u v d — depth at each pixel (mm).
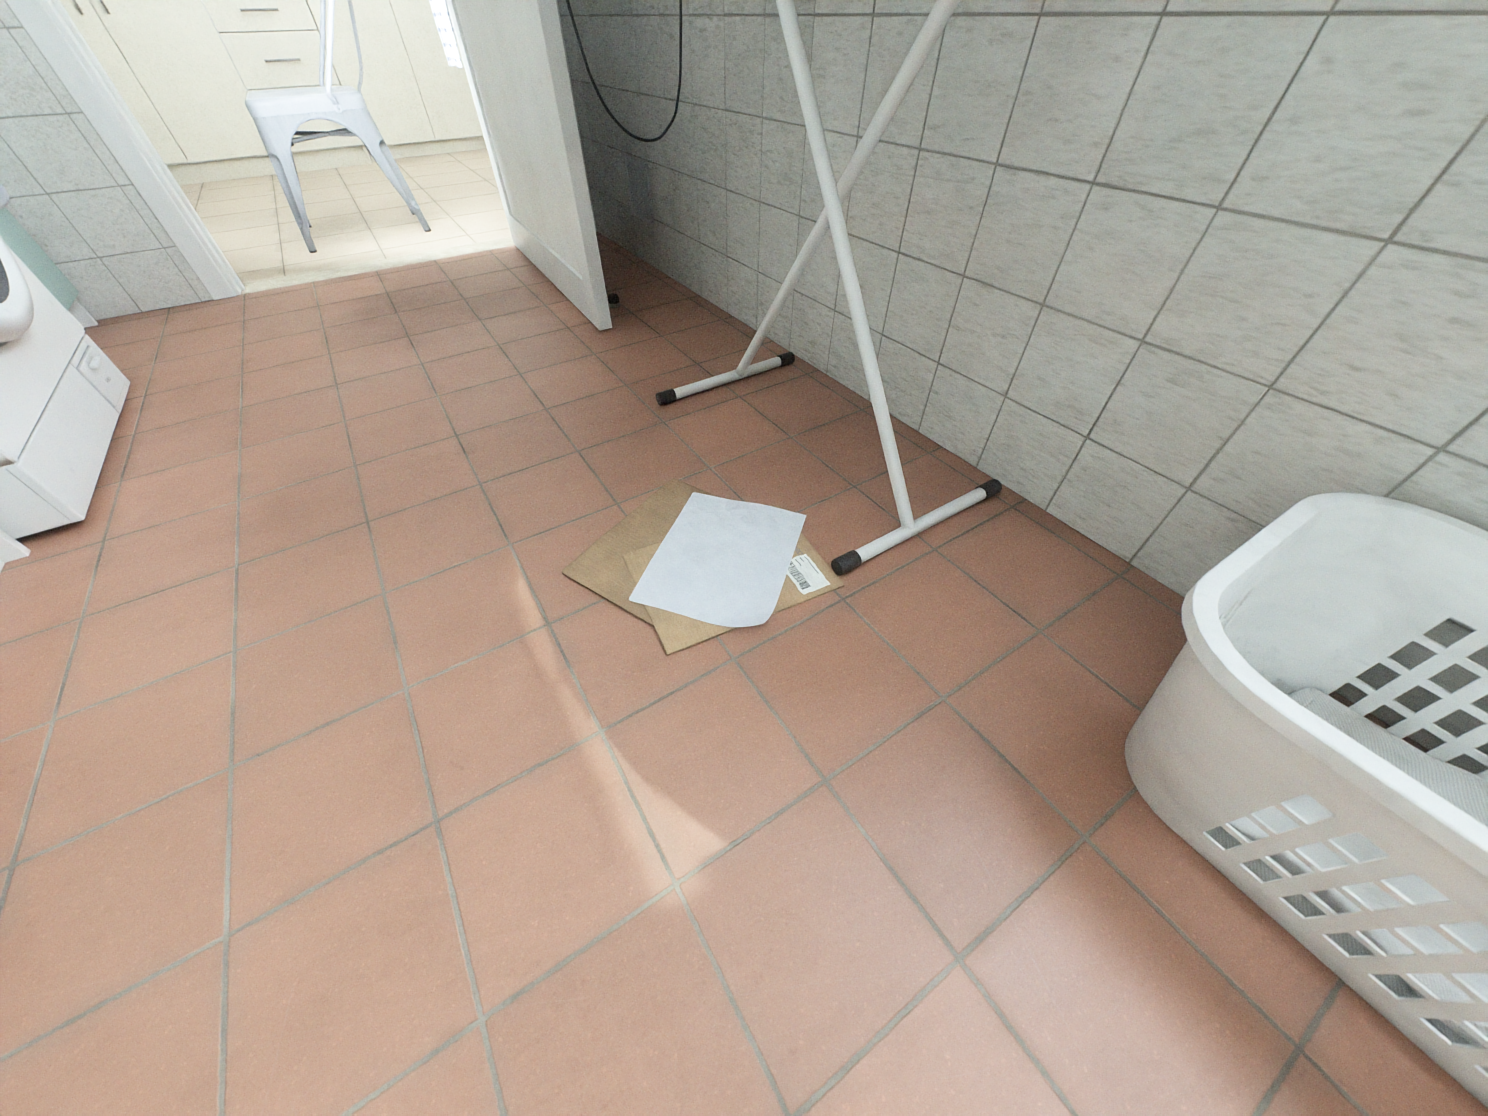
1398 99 472
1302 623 628
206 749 649
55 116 1329
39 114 1315
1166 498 759
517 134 1473
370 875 552
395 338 1465
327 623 781
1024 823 579
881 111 681
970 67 752
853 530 905
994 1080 441
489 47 1396
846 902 530
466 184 2765
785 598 797
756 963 497
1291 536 524
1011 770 619
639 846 568
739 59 1118
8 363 916
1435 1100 430
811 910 526
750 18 1050
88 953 509
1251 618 638
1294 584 608
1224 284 617
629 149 1659
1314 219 540
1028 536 889
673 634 750
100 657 745
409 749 646
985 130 768
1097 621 766
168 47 2532
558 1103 435
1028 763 624
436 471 1037
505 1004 479
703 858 559
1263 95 536
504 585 829
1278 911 503
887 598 801
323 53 1960
